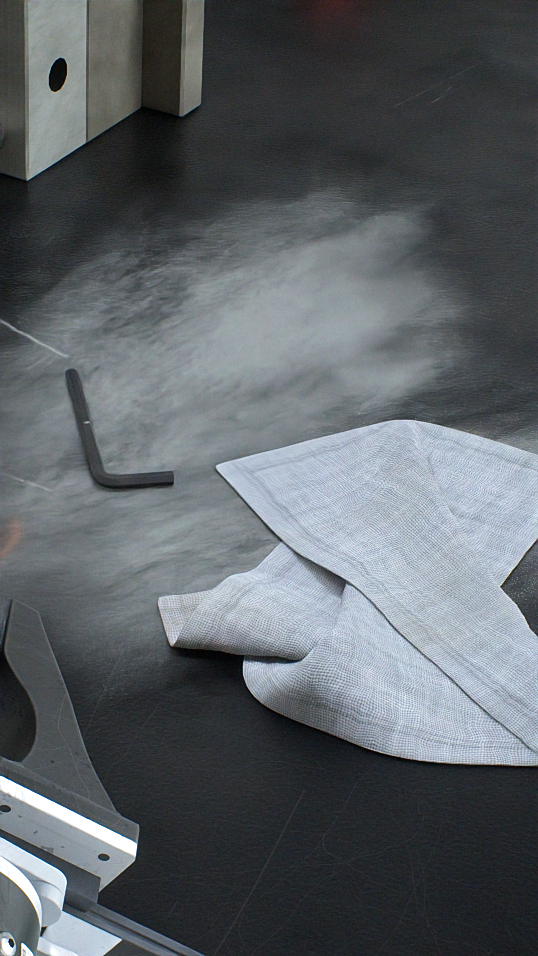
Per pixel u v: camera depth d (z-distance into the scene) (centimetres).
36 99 122.2
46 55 121.8
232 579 92.6
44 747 62.6
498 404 107.2
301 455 102.3
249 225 120.9
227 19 143.7
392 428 102.6
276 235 120.1
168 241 119.0
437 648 90.7
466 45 142.0
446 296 115.6
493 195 125.1
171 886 79.8
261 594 91.6
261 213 122.1
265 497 99.4
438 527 95.6
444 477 101.2
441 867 81.2
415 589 93.8
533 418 106.3
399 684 87.4
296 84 136.0
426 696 87.7
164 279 115.7
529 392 108.2
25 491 99.5
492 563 96.0
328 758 85.8
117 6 126.7
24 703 63.7
